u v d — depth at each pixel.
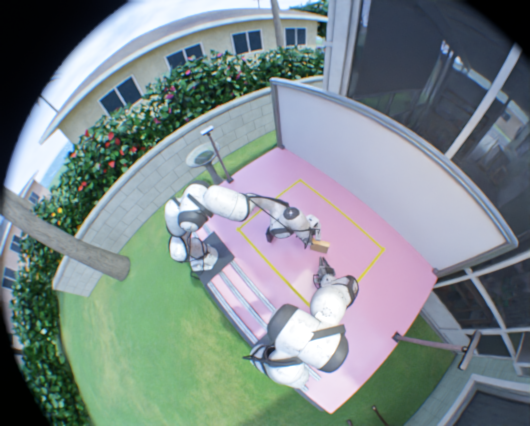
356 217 1.224
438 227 0.838
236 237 1.175
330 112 0.846
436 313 1.472
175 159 1.895
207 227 1.174
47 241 0.530
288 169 1.394
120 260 1.705
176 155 1.861
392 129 0.632
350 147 0.967
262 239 1.168
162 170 1.847
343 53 0.503
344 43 0.443
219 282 1.066
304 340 0.338
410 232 1.073
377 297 1.025
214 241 1.127
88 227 1.256
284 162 1.427
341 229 1.190
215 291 1.020
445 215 0.746
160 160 1.713
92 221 1.281
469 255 0.729
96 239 1.464
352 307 1.008
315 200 1.275
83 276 1.442
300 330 0.349
